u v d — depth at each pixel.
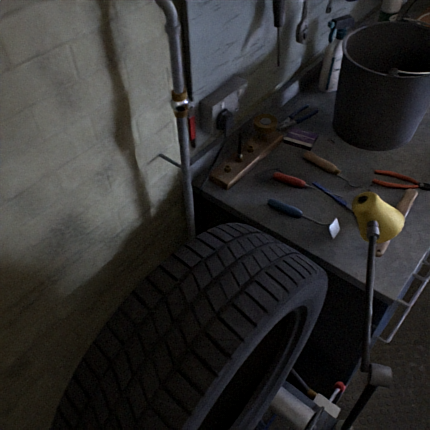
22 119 0.808
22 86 0.778
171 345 0.660
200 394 0.629
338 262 1.125
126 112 1.001
